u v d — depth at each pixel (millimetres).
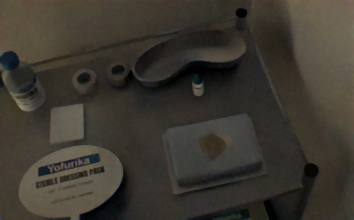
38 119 980
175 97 999
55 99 1009
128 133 951
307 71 966
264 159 903
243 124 901
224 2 1241
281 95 1197
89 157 882
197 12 1243
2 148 940
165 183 881
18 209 859
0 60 885
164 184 880
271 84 961
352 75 758
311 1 856
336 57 805
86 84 999
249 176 874
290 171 885
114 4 1146
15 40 1148
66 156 885
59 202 829
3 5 1056
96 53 1262
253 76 1023
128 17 1192
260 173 877
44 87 1030
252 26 1321
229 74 1030
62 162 878
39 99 974
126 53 1079
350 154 840
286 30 1037
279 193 860
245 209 1395
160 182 883
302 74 1001
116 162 874
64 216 813
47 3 1087
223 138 885
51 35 1168
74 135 943
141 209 852
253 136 885
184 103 989
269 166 893
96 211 853
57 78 1044
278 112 965
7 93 1025
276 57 1162
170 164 896
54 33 1166
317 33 864
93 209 821
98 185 847
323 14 816
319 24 845
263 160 893
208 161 857
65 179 856
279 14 1058
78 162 877
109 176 857
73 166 872
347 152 852
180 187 867
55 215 815
